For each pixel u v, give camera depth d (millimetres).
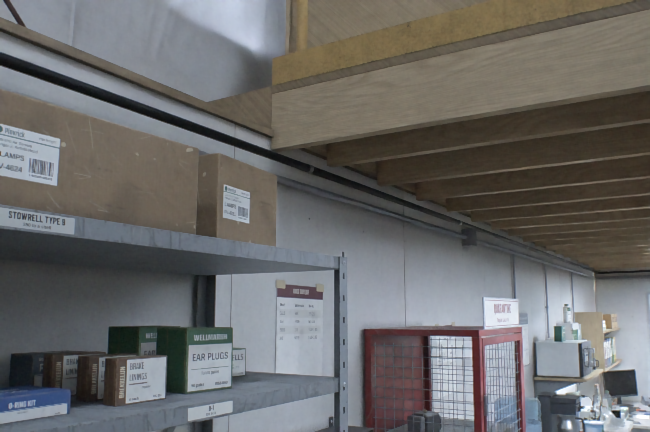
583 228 4016
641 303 7547
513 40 1616
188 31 2915
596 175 2491
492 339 2310
